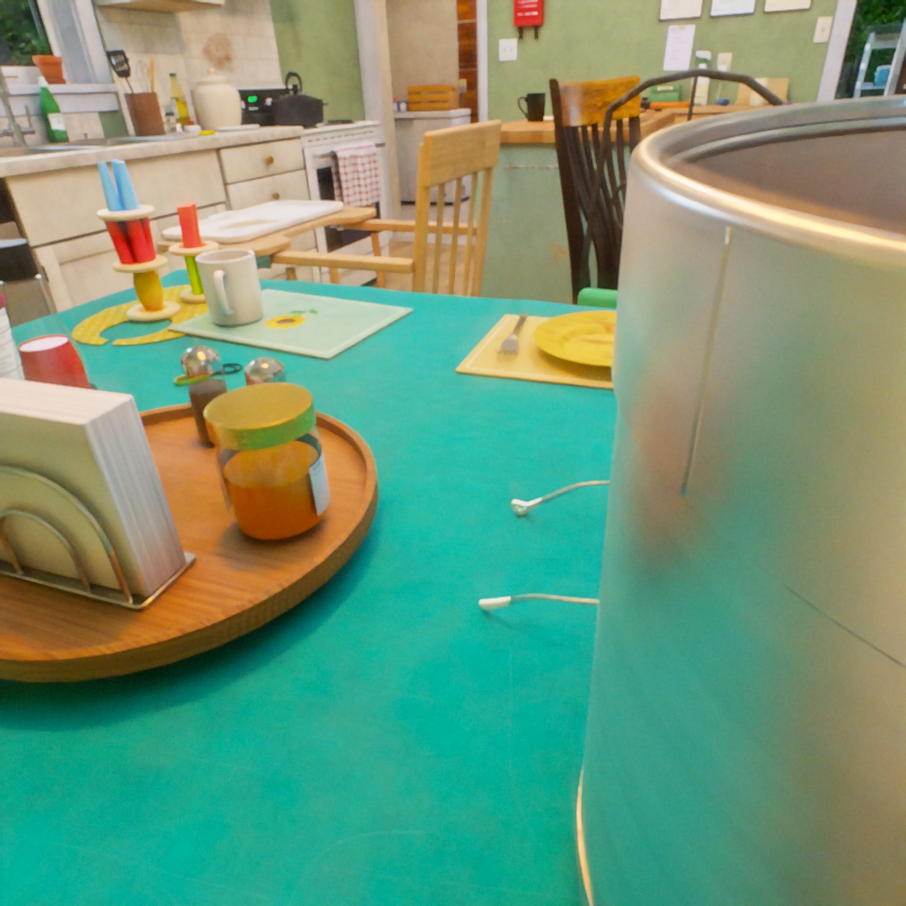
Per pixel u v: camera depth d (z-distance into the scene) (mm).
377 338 888
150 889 276
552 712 351
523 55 4000
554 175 2216
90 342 910
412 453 605
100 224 2159
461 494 541
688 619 129
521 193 2290
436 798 311
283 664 387
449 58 6278
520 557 466
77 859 287
